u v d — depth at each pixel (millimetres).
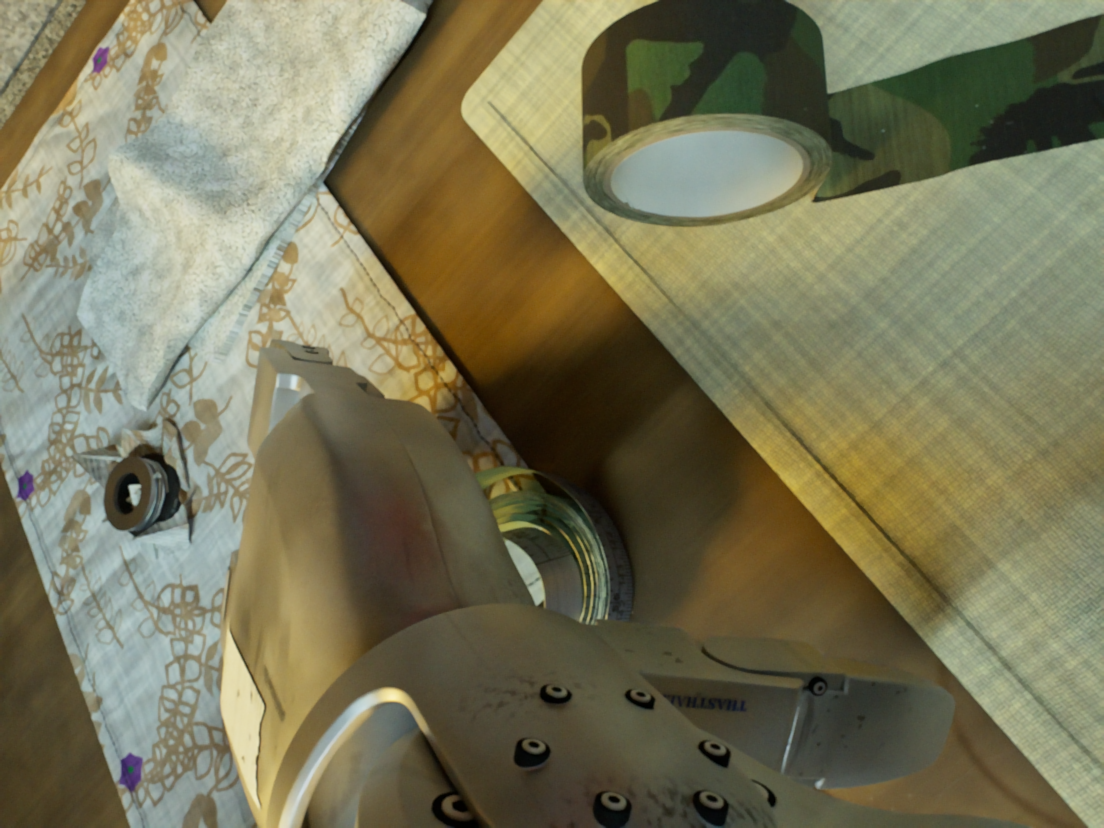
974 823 108
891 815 112
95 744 382
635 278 282
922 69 246
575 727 106
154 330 380
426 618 140
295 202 357
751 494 257
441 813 98
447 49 345
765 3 217
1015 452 220
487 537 162
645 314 278
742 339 261
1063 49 229
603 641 140
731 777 106
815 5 267
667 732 109
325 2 364
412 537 153
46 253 461
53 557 415
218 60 386
